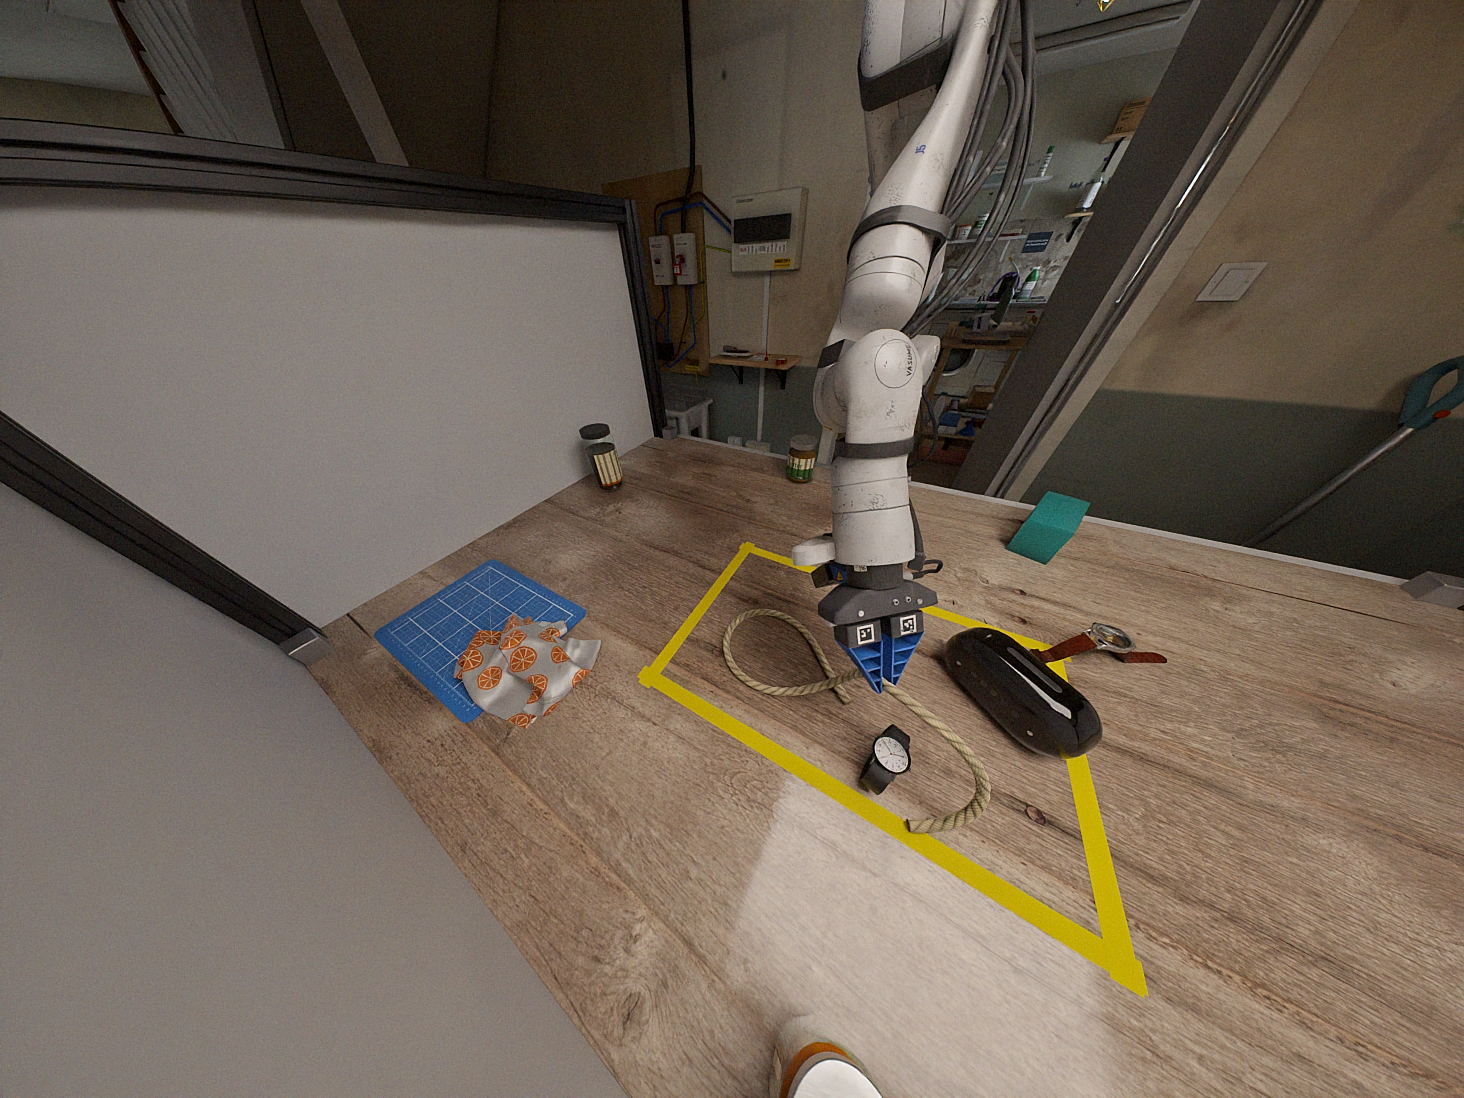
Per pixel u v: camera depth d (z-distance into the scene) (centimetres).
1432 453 93.6
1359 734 39.7
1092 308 119.4
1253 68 82.6
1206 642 49.3
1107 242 125.8
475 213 58.3
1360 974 26.8
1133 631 51.2
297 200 43.5
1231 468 113.8
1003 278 329.6
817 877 32.3
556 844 35.0
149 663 26.1
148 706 22.3
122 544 38.6
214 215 39.3
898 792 37.1
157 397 39.7
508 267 65.2
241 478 46.5
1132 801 35.8
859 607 31.4
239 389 44.2
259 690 35.2
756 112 121.5
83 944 11.1
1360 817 34.1
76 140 30.6
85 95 242.8
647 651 51.9
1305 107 76.8
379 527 60.6
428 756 41.9
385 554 62.6
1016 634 51.5
